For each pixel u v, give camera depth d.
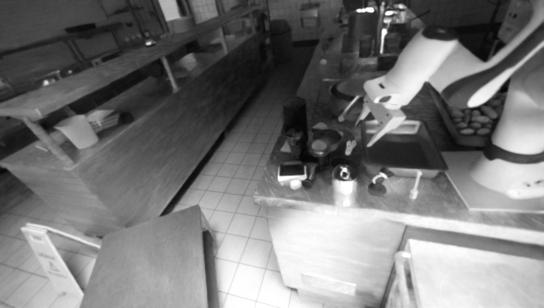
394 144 0.990
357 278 1.068
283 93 3.823
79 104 3.035
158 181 1.884
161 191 1.920
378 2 7.237
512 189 0.718
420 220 0.719
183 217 1.481
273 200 0.858
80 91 1.171
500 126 0.681
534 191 0.706
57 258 1.436
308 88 1.579
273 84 4.195
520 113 0.643
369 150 0.983
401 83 0.567
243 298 1.458
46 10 3.345
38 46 2.911
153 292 1.134
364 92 1.348
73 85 1.235
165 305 1.079
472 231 0.688
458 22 4.819
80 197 1.465
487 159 0.734
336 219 0.854
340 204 0.790
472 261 0.675
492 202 0.706
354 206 0.775
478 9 4.626
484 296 0.608
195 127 2.318
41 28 3.301
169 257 1.271
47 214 2.340
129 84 3.687
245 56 3.346
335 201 0.803
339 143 0.961
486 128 0.903
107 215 1.525
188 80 2.231
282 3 5.473
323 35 2.708
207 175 2.457
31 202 2.529
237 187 2.251
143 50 1.766
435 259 0.692
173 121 2.017
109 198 1.492
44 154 1.466
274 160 1.026
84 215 1.638
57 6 3.466
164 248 1.320
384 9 1.704
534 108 0.633
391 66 1.771
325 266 1.082
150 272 1.218
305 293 1.357
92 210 1.542
